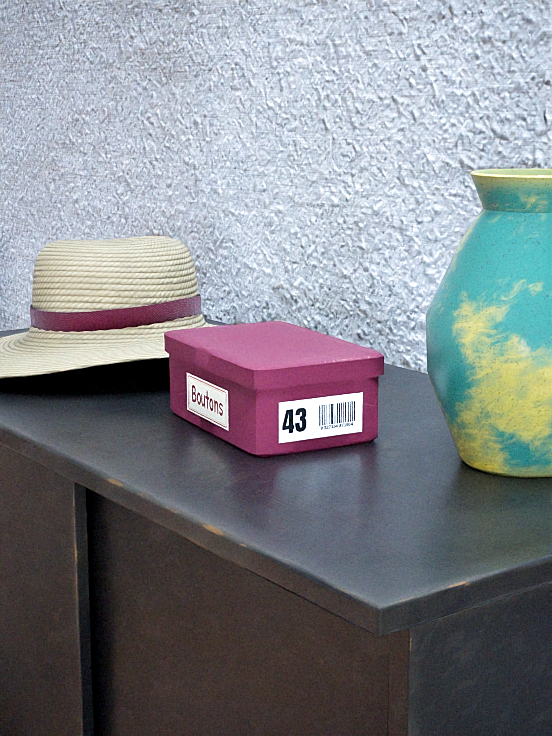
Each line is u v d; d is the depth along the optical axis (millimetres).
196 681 979
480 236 912
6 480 1183
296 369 975
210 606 948
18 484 1162
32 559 1157
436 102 1243
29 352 1263
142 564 1026
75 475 979
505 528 821
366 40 1315
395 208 1311
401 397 1178
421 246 1286
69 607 1106
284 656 875
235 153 1533
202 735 982
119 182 1770
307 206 1431
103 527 1075
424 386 1222
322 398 994
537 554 774
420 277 1293
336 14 1349
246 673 918
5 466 1181
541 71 1131
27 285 2055
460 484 914
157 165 1682
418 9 1248
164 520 875
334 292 1410
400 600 706
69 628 1111
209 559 941
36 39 1921
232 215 1554
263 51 1462
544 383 883
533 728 802
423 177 1271
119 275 1254
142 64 1681
